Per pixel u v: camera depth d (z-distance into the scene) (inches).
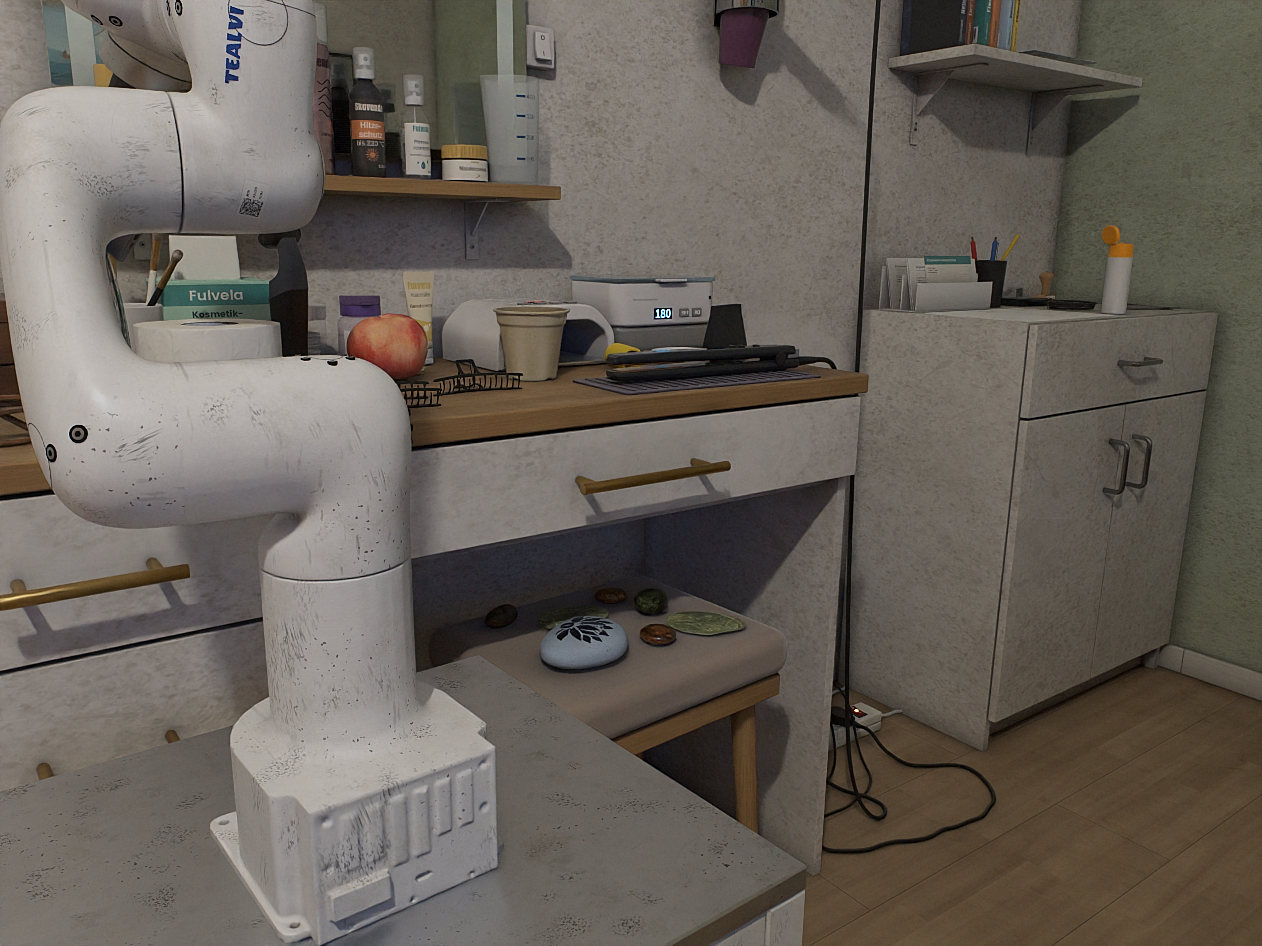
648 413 43.02
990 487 69.32
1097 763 71.33
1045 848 61.22
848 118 72.25
